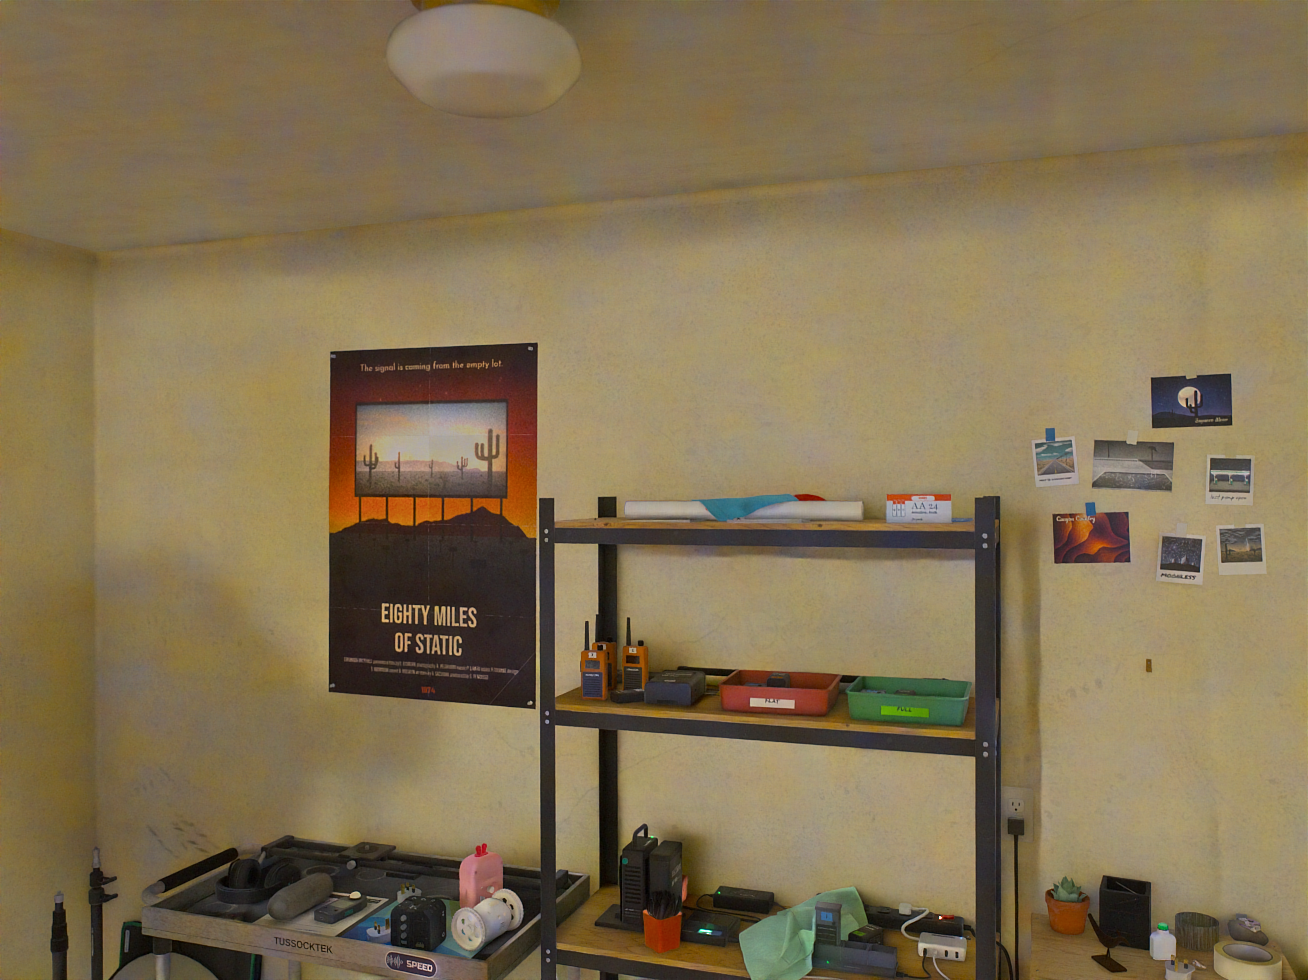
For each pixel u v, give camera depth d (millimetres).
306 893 2453
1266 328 2159
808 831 2470
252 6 1550
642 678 2354
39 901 2977
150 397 3103
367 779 2863
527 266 2703
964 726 2036
